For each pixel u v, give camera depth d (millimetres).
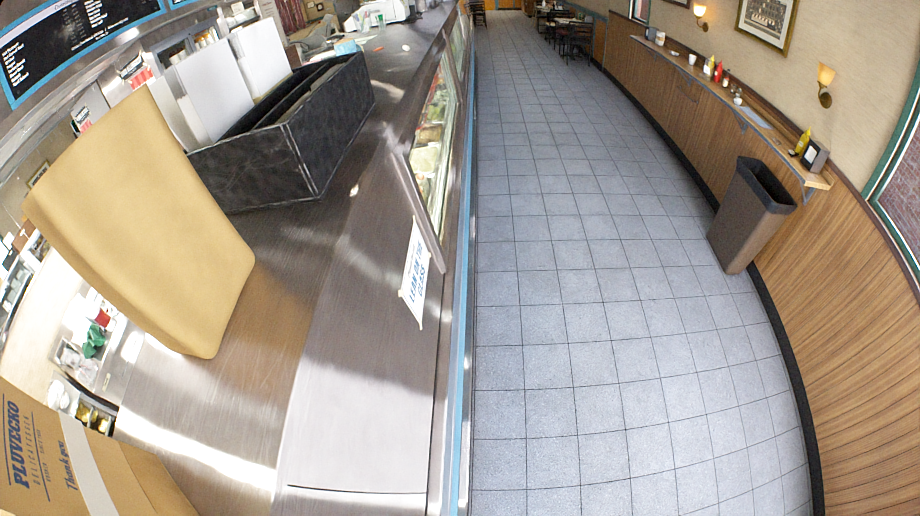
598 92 3927
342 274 443
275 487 209
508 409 1570
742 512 944
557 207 2462
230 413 250
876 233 662
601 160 2832
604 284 1979
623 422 1435
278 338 303
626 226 2275
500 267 2149
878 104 461
